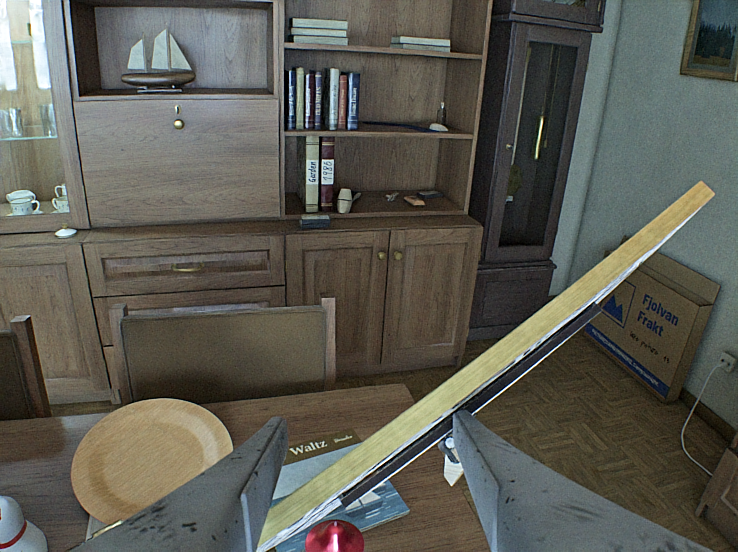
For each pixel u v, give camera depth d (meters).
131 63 1.710
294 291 1.917
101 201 1.723
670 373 2.070
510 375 0.158
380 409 0.870
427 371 2.286
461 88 2.077
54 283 1.664
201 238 1.740
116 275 1.716
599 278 0.136
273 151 1.812
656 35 2.121
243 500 0.100
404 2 2.040
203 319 0.895
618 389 2.209
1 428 0.751
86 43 1.662
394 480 0.722
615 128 2.454
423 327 2.146
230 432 0.794
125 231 1.756
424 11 2.076
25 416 0.840
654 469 1.748
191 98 1.685
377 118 2.224
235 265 1.814
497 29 2.081
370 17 2.033
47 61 1.496
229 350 0.924
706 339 2.004
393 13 2.049
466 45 1.999
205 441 0.738
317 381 0.982
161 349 0.889
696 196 0.143
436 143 2.345
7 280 1.614
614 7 2.304
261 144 1.790
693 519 1.529
